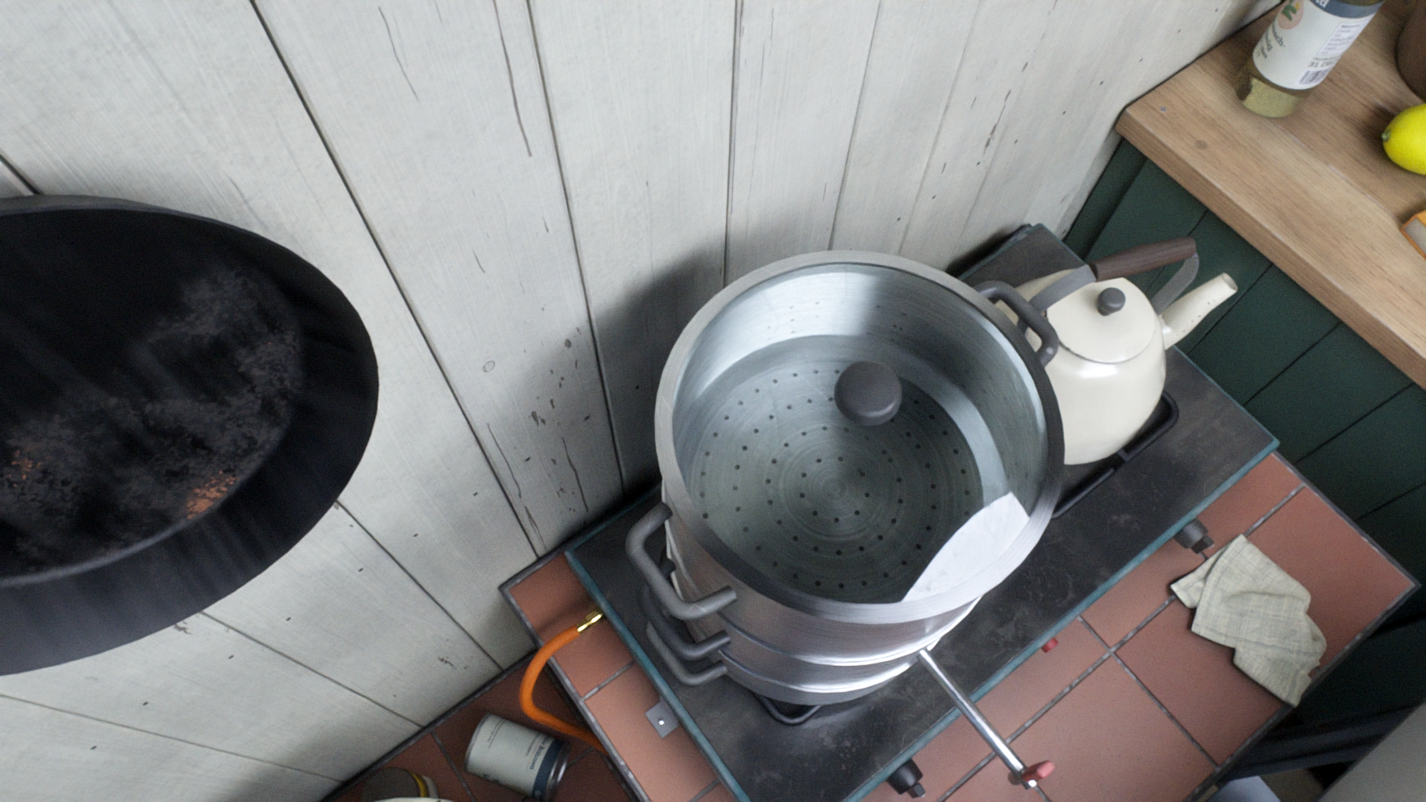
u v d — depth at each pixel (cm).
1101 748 97.9
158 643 70.6
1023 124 99.7
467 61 47.6
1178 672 101.2
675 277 77.8
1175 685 100.6
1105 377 88.4
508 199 57.5
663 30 54.8
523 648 129.5
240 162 43.8
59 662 49.3
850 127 77.2
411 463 73.8
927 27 72.9
